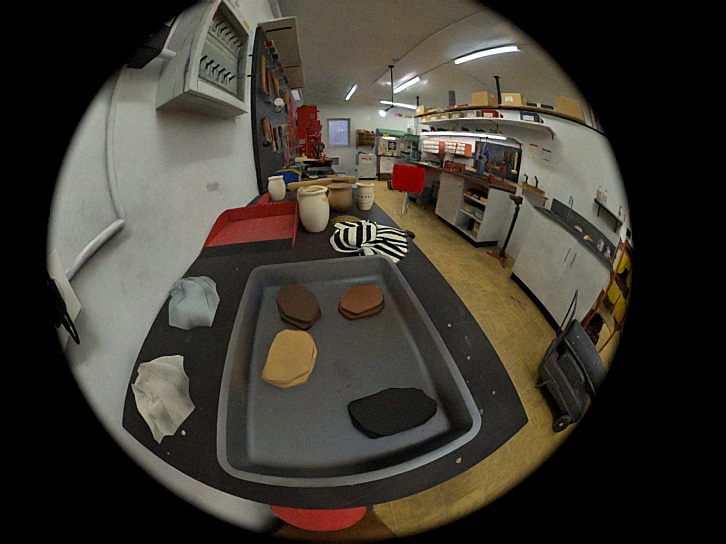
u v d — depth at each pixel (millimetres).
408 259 338
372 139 5339
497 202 1652
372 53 1430
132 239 165
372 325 212
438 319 215
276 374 145
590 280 365
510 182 1617
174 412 78
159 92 110
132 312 148
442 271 1631
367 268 280
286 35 481
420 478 53
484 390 117
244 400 119
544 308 930
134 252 170
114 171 90
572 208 698
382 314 226
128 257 155
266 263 334
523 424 53
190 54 84
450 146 2528
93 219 70
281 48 641
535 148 994
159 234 239
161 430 50
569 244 629
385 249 364
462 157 2479
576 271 546
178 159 267
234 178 595
